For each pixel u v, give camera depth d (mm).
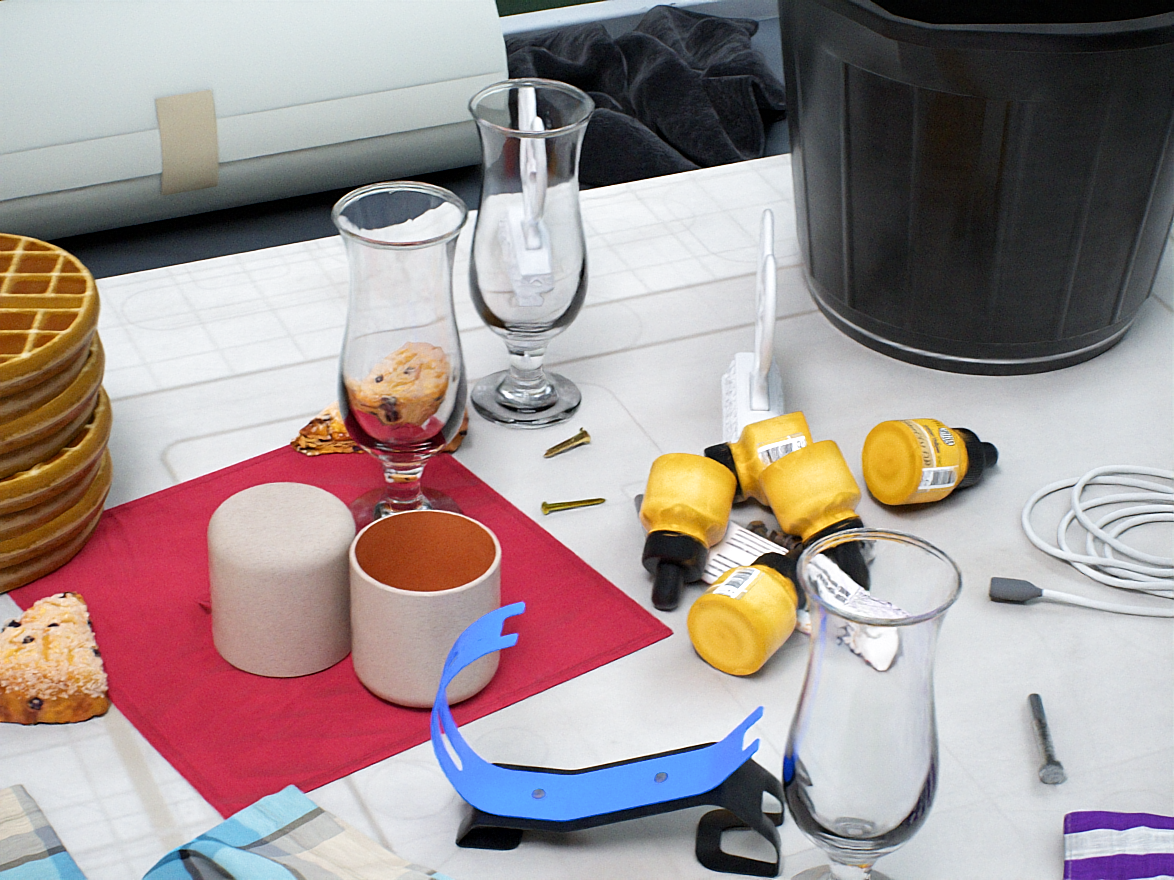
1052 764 1495
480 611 1514
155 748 1506
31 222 1971
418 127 2048
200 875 1404
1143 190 1781
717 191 2057
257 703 1541
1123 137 1738
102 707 1527
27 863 1422
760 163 2096
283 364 1840
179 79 1968
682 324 1896
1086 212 1766
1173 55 1716
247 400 1802
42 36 1951
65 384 1586
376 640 1517
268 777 1489
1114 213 1778
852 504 1638
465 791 1441
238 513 1550
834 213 1827
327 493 1570
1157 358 1874
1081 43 1662
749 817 1420
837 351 1871
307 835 1446
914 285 1810
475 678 1534
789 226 2015
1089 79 1700
